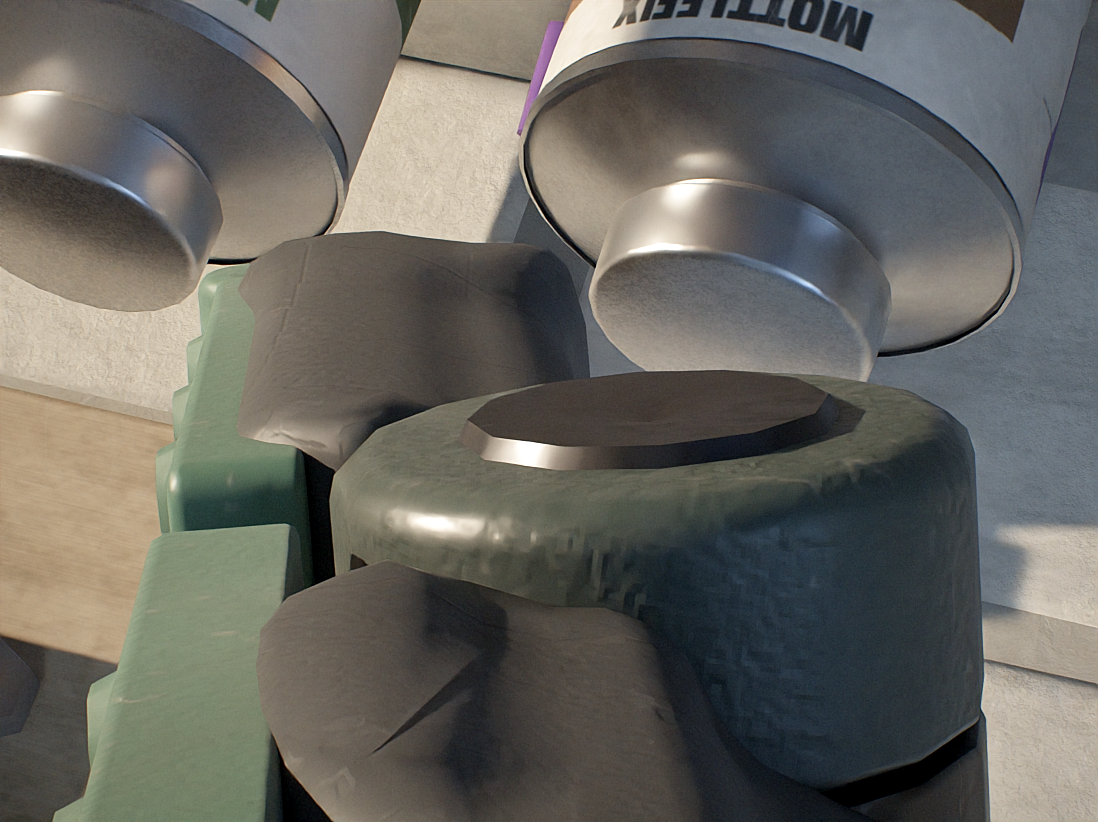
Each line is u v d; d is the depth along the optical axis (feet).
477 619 0.228
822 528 0.241
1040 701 1.968
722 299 1.695
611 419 0.262
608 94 1.699
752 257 1.662
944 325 1.798
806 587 0.240
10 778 1.514
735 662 0.240
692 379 0.271
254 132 1.830
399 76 2.244
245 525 0.276
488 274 0.351
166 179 1.814
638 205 1.709
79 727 1.524
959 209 1.692
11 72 1.834
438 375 0.300
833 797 0.248
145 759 0.195
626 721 0.209
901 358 2.098
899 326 1.800
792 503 0.240
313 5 1.828
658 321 1.736
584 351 0.363
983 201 1.687
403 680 0.205
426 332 0.321
